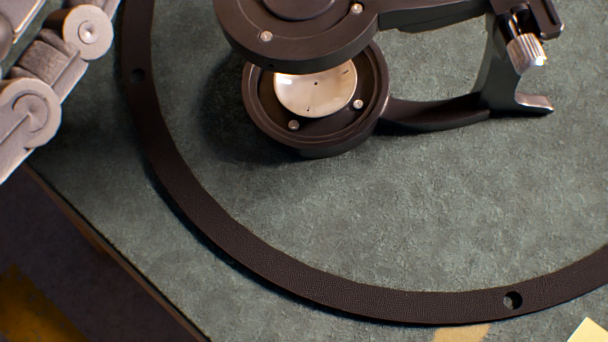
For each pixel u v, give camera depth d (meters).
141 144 0.506
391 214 0.485
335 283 0.471
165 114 0.511
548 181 0.486
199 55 0.522
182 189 0.492
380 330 0.465
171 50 0.524
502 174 0.489
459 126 0.498
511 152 0.493
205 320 0.471
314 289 0.471
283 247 0.482
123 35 0.525
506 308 0.462
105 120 0.512
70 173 0.502
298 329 0.467
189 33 0.527
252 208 0.490
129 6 0.532
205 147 0.503
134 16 0.529
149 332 1.404
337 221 0.485
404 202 0.487
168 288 0.478
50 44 0.345
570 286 0.464
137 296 1.424
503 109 0.496
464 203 0.485
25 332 1.413
